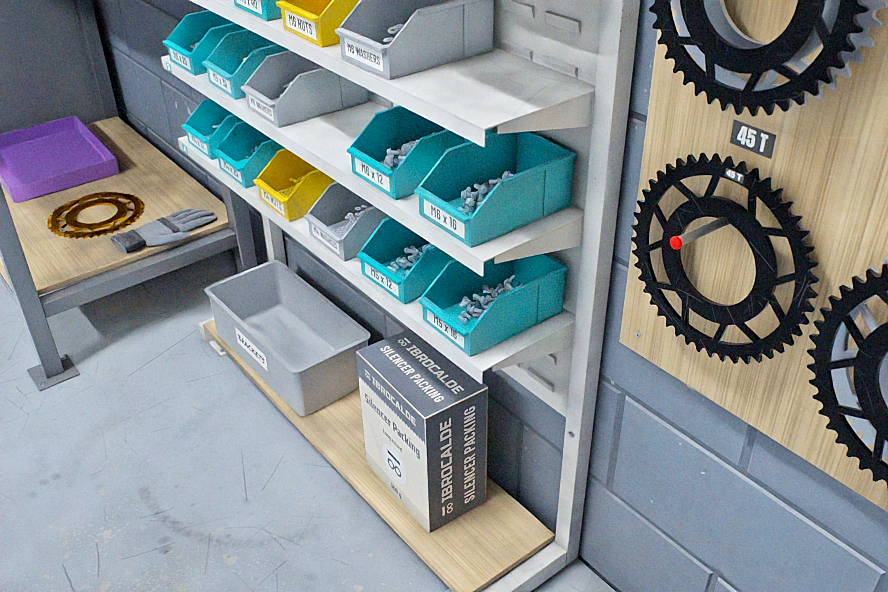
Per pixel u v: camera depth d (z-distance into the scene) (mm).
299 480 1620
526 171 1024
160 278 2193
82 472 1643
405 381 1359
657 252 1024
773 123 835
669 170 935
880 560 955
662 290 1041
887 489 810
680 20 842
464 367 1128
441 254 1222
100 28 2497
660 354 1086
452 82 1018
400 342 1440
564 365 1267
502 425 1506
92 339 1987
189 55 1491
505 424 1497
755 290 894
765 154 855
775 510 1056
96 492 1601
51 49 2394
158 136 2440
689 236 861
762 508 1073
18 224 2030
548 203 1076
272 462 1660
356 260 1316
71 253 1918
